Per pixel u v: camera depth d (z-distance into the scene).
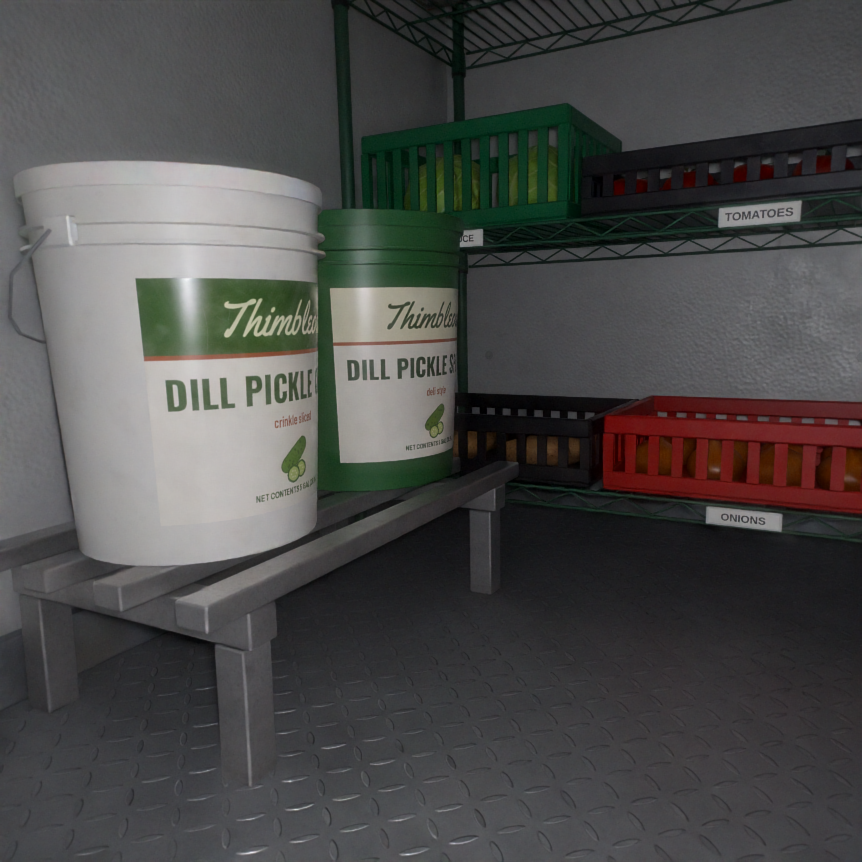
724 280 1.467
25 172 0.688
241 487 0.741
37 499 0.891
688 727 0.796
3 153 0.835
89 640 0.951
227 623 0.651
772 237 1.416
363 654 0.979
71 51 0.899
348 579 1.258
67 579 0.753
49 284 0.710
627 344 1.576
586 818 0.658
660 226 1.270
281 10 1.206
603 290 1.584
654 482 1.143
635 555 1.353
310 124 1.283
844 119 1.336
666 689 0.875
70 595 0.802
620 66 1.503
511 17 1.595
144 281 0.676
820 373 1.410
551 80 1.573
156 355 0.691
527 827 0.647
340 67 1.274
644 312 1.549
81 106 0.913
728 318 1.473
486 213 1.211
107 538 0.741
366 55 1.413
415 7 1.553
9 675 0.864
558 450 1.211
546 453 1.224
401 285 0.983
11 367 0.855
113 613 0.771
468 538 1.474
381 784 0.709
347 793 0.697
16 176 0.707
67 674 0.868
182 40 1.039
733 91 1.413
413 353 1.009
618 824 0.650
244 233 0.702
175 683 0.915
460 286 1.704
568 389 1.654
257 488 0.752
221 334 0.704
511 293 1.686
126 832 0.655
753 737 0.777
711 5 1.411
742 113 1.410
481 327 1.735
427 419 1.043
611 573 1.262
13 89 0.842
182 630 0.723
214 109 1.095
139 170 0.654
